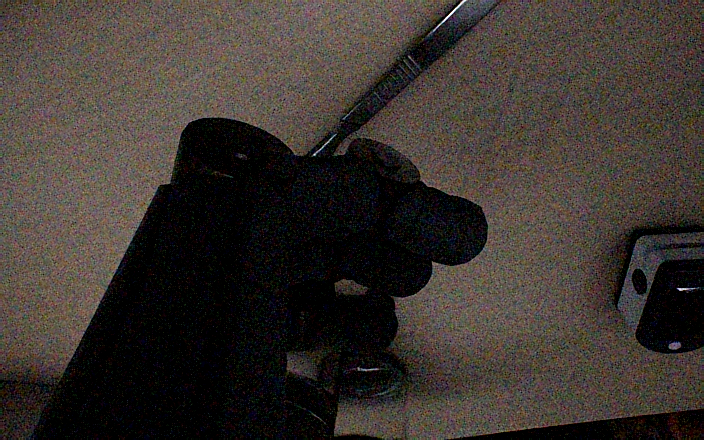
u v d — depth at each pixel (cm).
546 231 20.6
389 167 5.8
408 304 24.2
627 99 16.8
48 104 19.0
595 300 22.8
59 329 28.2
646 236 19.5
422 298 23.8
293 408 18.5
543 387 27.4
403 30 16.0
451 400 29.0
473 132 18.1
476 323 24.6
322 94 17.7
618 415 28.4
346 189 5.1
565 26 15.5
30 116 19.4
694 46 15.5
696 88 16.3
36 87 18.6
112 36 17.1
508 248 21.4
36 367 31.0
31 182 21.6
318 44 16.6
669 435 185.4
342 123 18.1
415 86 17.2
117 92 18.4
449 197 6.0
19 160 20.9
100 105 18.8
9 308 27.4
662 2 14.8
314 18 16.1
